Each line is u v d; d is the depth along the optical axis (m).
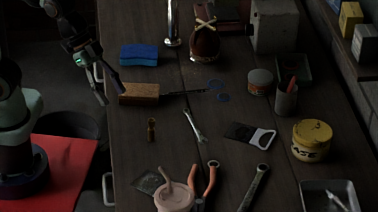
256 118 2.062
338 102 2.124
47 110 3.455
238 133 2.012
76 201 1.934
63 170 2.017
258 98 2.129
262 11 2.223
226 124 2.039
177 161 1.924
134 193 1.834
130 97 2.075
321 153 1.918
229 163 1.923
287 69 2.234
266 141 1.991
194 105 2.097
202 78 2.193
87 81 3.628
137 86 2.106
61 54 3.791
